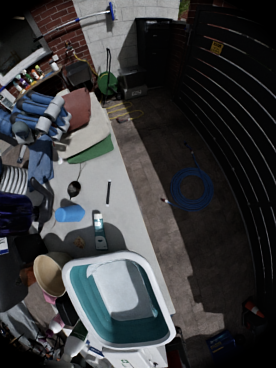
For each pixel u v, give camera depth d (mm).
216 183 1061
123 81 1299
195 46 557
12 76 666
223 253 835
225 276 746
